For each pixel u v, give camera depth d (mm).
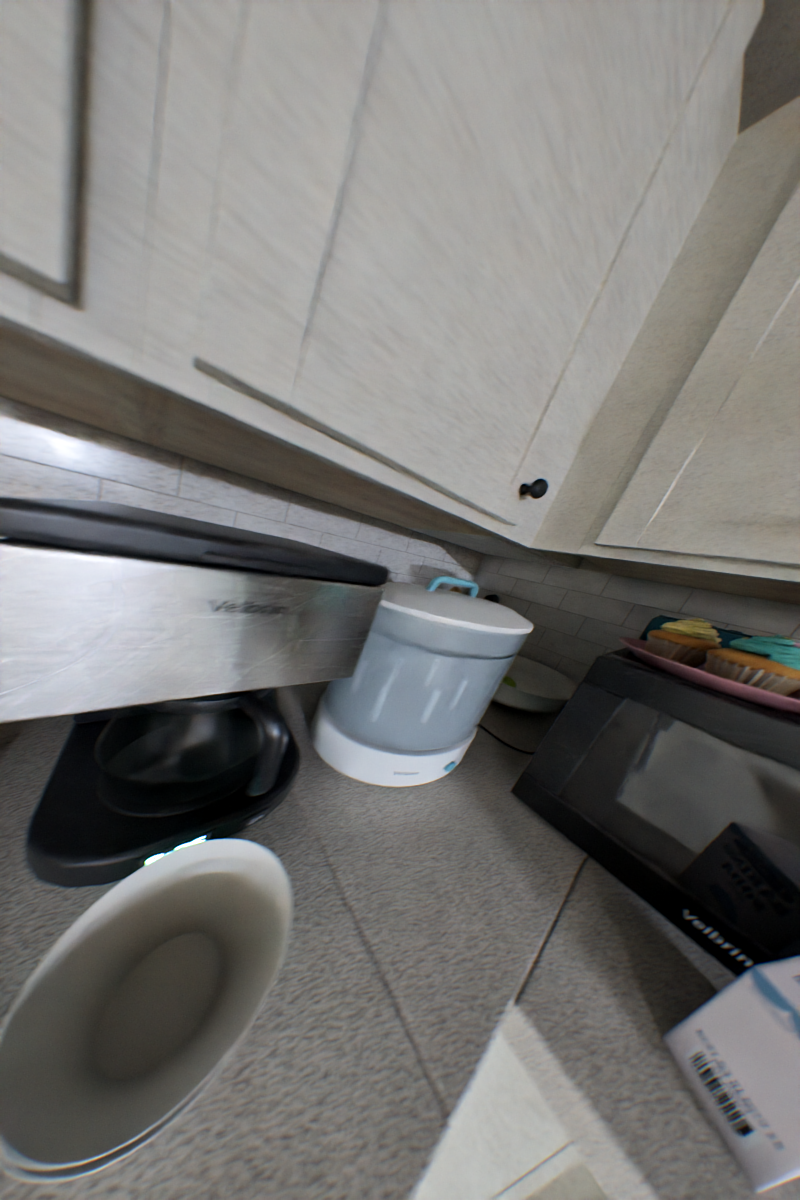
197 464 409
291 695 495
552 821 330
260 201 152
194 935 182
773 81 467
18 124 109
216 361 169
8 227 116
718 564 360
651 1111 163
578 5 204
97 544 129
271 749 216
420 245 211
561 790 328
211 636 175
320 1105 143
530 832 329
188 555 150
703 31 272
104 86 125
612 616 679
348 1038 165
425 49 169
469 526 448
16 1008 117
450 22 170
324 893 229
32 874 202
